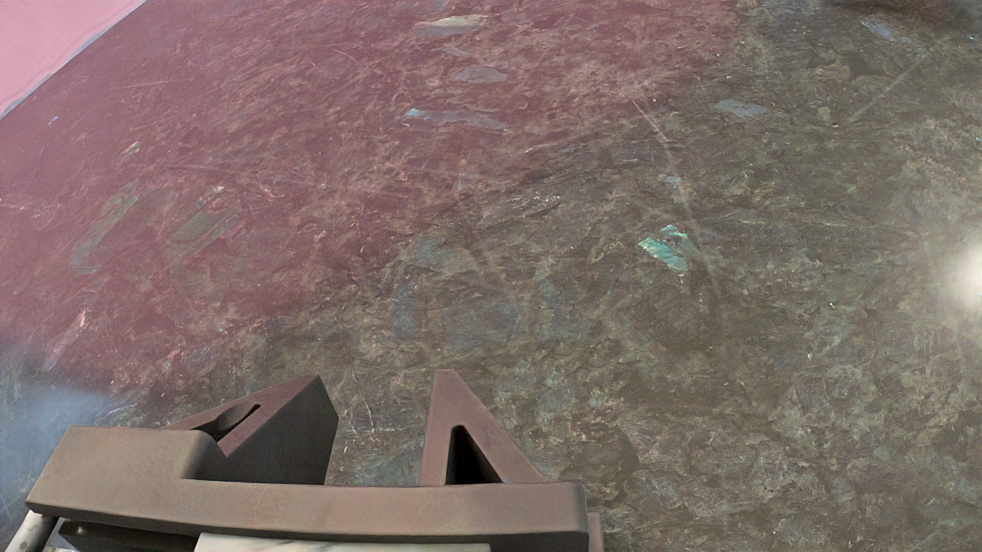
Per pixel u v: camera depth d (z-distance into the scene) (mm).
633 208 333
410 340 328
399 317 336
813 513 247
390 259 353
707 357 290
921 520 232
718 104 350
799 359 278
